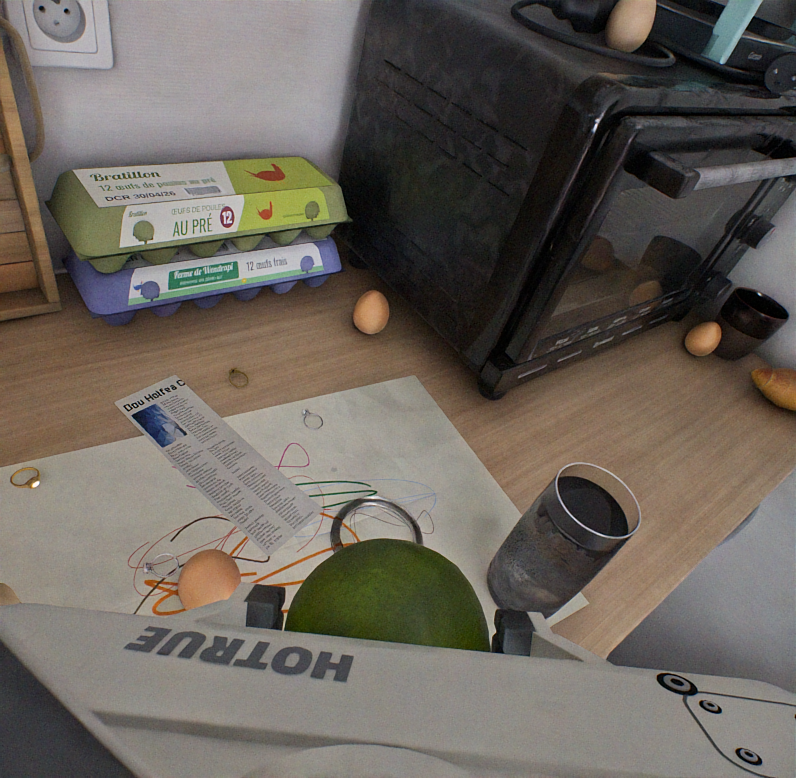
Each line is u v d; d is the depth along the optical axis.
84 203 0.482
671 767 0.097
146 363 0.552
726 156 0.546
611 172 0.441
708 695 0.121
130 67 0.529
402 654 0.126
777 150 0.618
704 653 1.102
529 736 0.102
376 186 0.648
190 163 0.579
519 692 0.116
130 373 0.538
